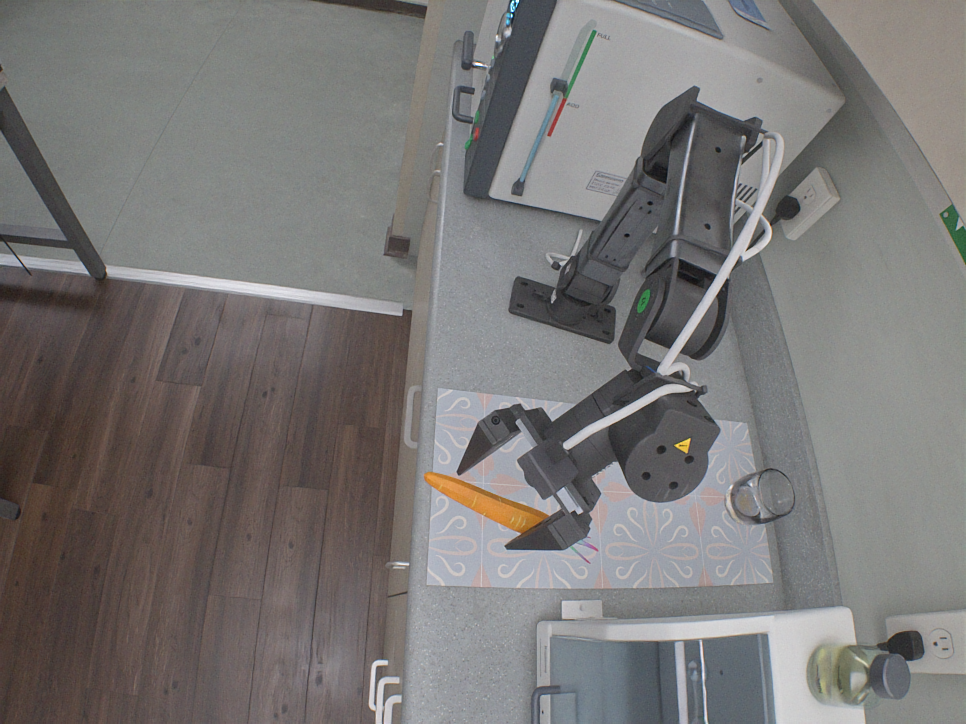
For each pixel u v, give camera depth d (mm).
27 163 1102
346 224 1945
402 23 2675
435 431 715
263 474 1474
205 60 2190
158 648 1196
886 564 585
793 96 671
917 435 572
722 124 435
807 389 778
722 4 694
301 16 2509
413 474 975
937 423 545
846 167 722
